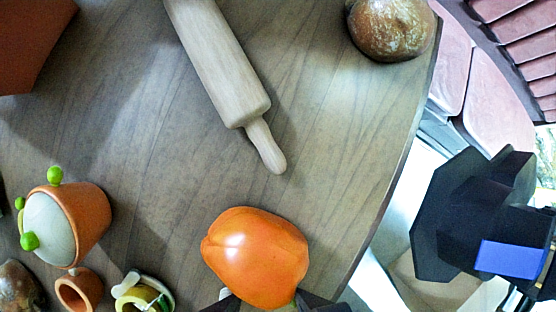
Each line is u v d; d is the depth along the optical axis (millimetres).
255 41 187
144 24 165
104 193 170
